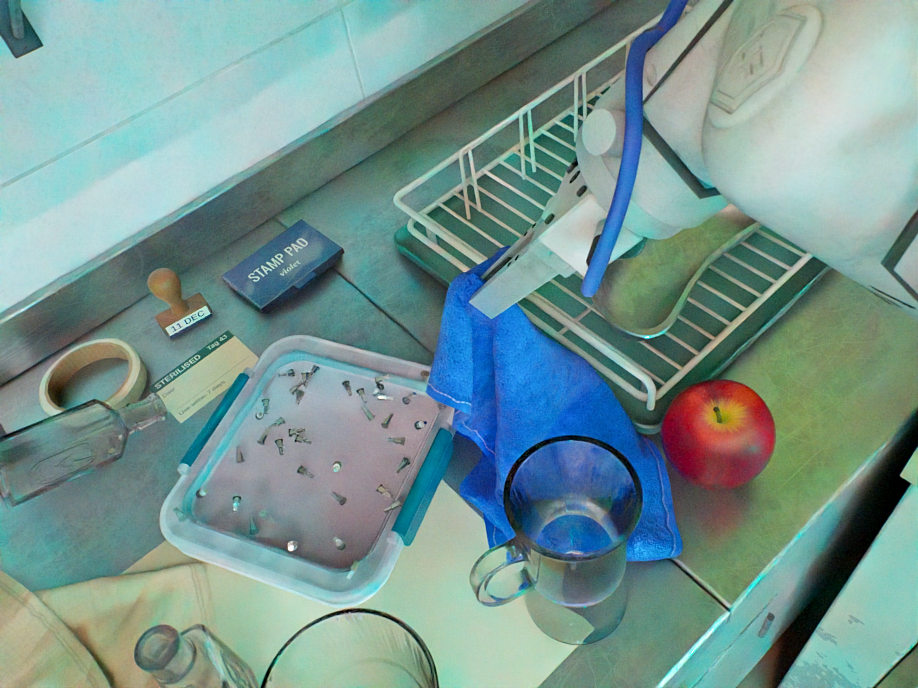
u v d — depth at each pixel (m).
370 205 0.822
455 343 0.475
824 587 1.398
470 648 0.542
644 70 0.336
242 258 0.794
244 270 0.765
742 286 0.665
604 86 0.847
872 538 1.445
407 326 0.720
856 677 1.014
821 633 1.015
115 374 0.721
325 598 0.504
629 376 0.660
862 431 0.611
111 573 0.604
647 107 0.331
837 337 0.665
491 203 0.802
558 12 0.942
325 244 0.775
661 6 0.986
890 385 0.632
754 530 0.572
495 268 0.468
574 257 0.394
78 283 0.719
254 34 0.717
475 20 0.884
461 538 0.590
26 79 0.614
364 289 0.752
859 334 0.664
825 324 0.674
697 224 0.369
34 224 0.680
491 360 0.539
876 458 0.607
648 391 0.585
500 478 0.563
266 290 0.746
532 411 0.522
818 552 0.959
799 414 0.625
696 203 0.347
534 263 0.426
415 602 0.565
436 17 0.844
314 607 0.570
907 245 0.239
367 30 0.795
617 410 0.606
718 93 0.250
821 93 0.219
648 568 0.563
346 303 0.744
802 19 0.231
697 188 0.325
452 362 0.476
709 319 0.687
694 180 0.329
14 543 0.628
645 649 0.531
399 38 0.827
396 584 0.574
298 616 0.568
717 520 0.579
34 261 0.698
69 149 0.665
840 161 0.224
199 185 0.765
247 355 0.717
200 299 0.741
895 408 0.620
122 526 0.627
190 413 0.685
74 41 0.622
